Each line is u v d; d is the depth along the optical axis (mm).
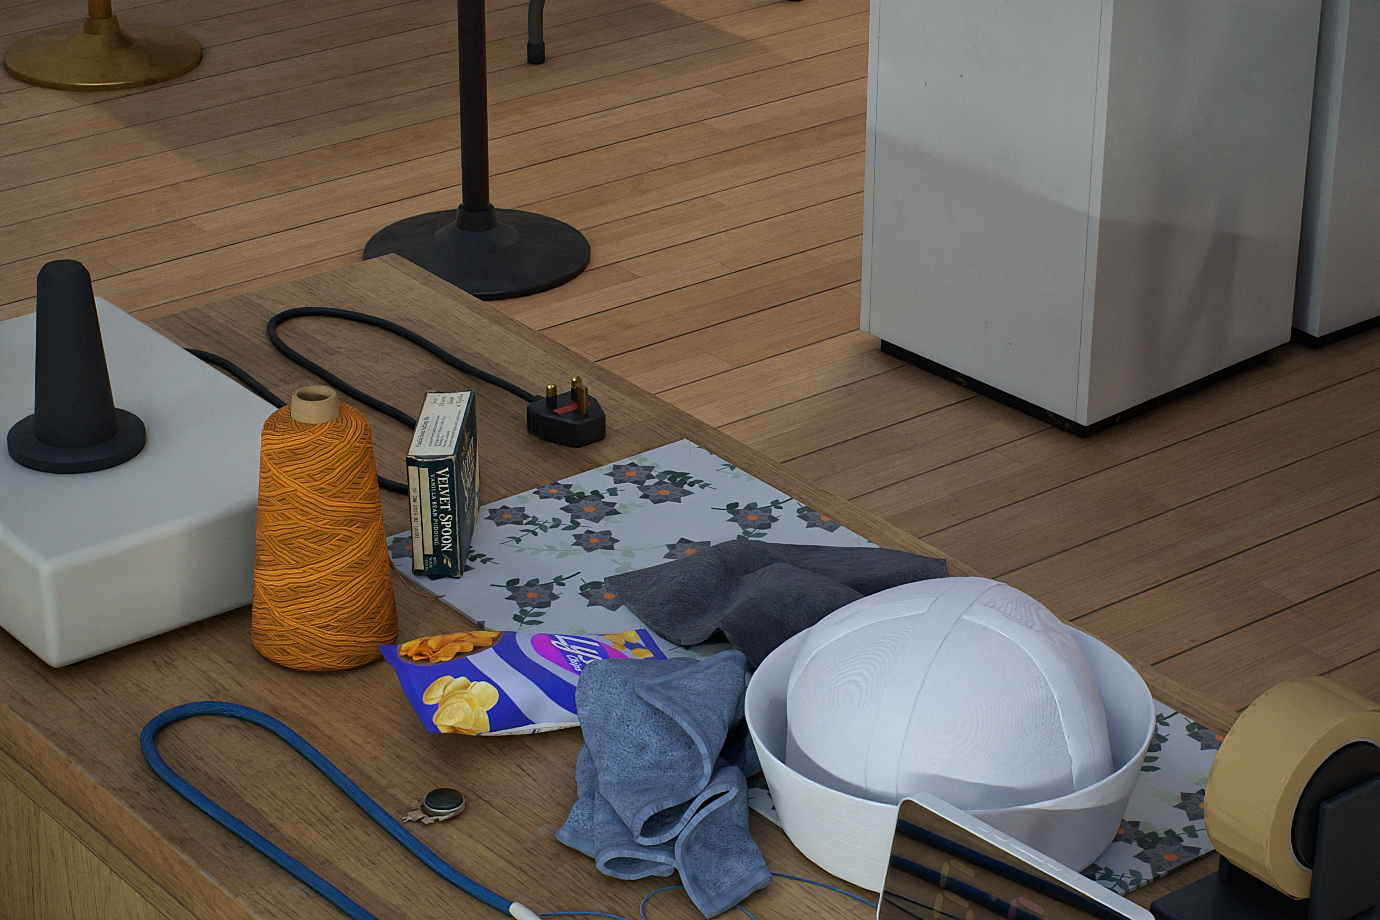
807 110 5270
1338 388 4331
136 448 2185
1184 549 3919
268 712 2057
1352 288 4413
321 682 2091
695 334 4475
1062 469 4110
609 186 4966
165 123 5198
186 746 2020
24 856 2104
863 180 4995
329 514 2057
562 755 2013
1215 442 4182
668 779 1917
